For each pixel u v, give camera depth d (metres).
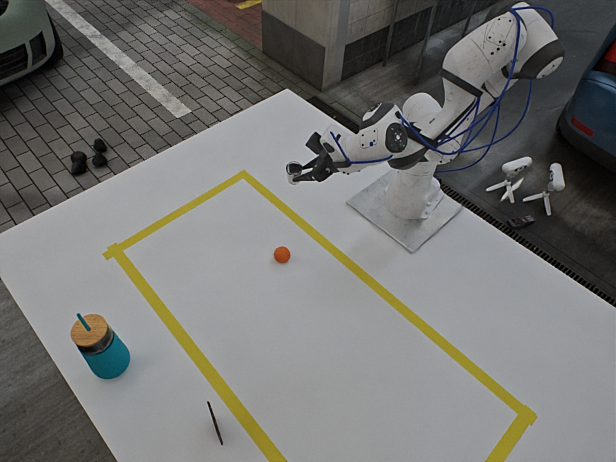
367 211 1.562
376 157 1.049
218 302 1.327
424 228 1.525
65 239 1.445
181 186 1.612
